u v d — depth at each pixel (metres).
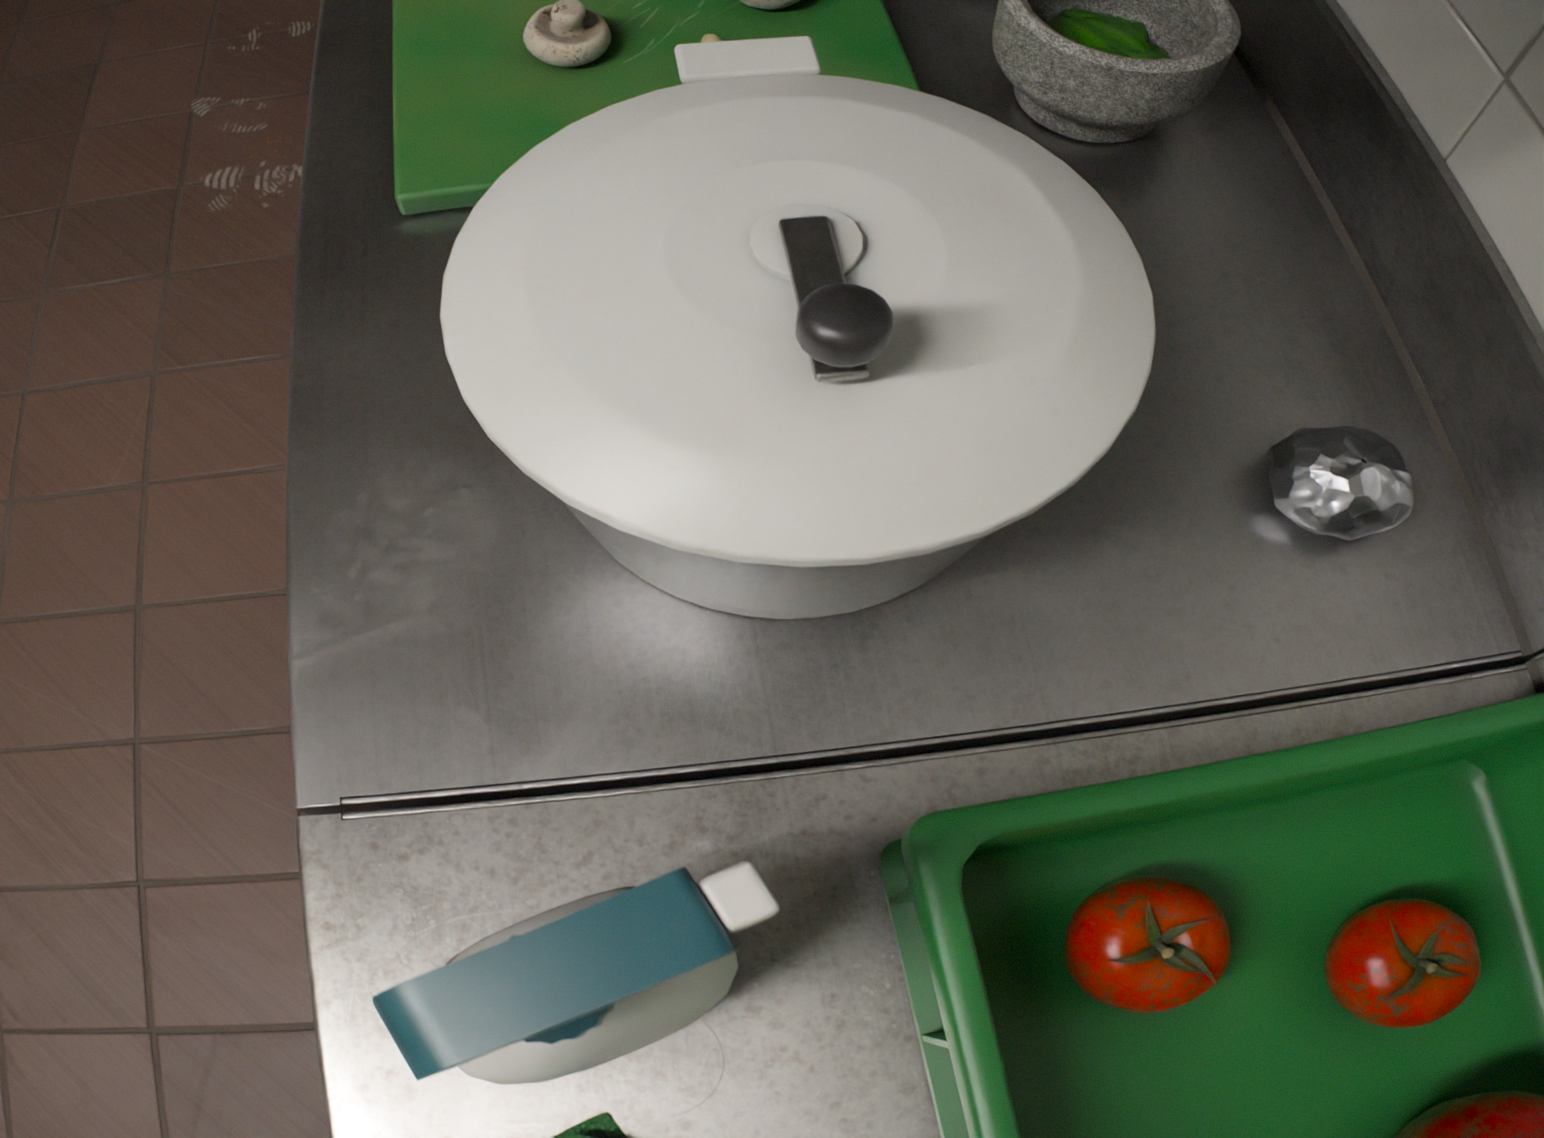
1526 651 0.572
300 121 1.884
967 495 0.423
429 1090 0.481
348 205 0.680
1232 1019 0.488
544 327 0.439
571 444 0.428
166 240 1.775
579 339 0.436
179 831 1.394
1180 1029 0.487
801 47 0.522
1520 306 0.547
